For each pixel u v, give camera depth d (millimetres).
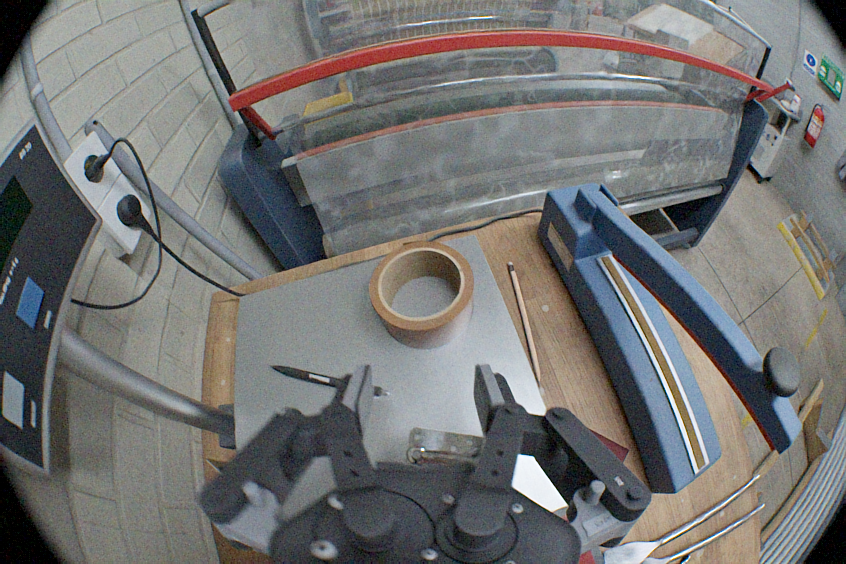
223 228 593
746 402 154
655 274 269
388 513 60
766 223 1489
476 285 344
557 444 105
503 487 71
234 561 236
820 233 1175
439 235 509
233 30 656
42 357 73
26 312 64
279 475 86
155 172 369
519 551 54
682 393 264
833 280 1026
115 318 251
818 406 550
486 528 56
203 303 470
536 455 108
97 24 127
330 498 70
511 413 111
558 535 57
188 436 322
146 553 126
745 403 155
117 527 112
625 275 364
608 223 334
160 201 331
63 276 109
